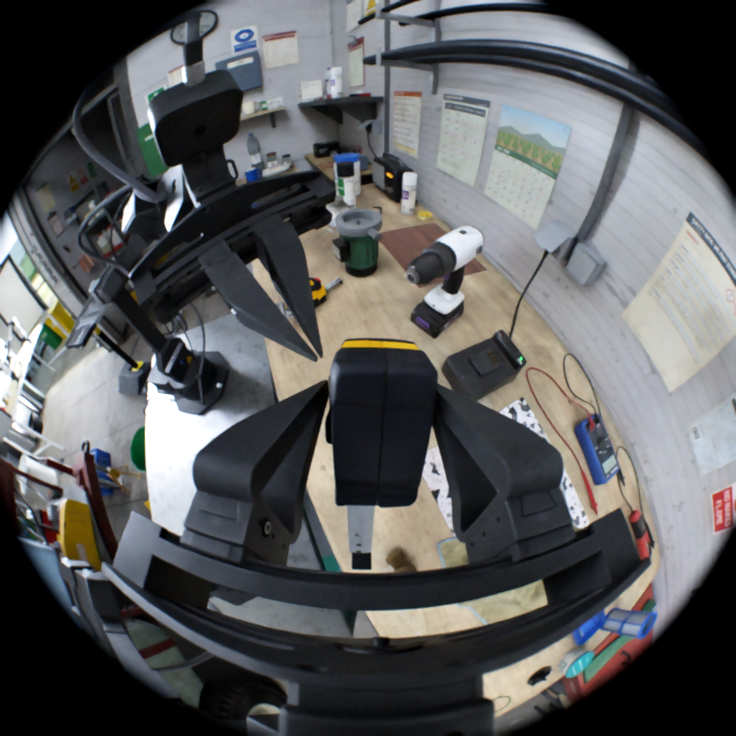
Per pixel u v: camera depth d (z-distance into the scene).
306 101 0.903
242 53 0.488
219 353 0.673
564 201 0.378
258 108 0.874
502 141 0.425
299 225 0.165
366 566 0.134
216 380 0.627
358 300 0.615
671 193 0.125
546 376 0.501
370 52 0.525
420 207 0.893
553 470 0.053
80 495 0.533
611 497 0.336
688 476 0.183
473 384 0.443
